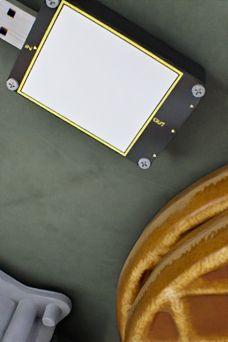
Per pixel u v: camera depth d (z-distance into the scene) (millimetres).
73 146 166
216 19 131
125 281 171
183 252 140
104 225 183
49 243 195
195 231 144
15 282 204
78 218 184
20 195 184
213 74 141
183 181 165
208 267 131
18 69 137
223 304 142
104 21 124
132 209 176
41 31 129
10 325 193
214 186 146
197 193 150
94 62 131
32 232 194
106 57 129
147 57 127
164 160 161
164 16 134
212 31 133
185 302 144
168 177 165
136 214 177
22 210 188
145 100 134
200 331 151
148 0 132
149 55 126
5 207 189
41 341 200
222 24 132
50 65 134
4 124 166
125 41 126
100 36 126
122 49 127
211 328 149
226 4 128
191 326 150
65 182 175
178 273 137
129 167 166
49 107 142
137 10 134
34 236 195
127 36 125
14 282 204
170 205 159
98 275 200
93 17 123
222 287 135
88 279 203
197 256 133
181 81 129
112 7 135
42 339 201
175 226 151
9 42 138
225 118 148
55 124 162
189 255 137
